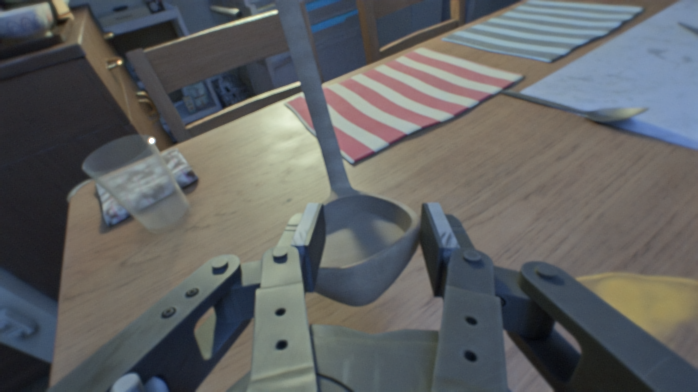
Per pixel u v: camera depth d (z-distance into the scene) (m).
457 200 0.335
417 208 0.336
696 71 0.449
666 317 0.219
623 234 0.273
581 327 0.067
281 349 0.063
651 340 0.062
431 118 0.464
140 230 0.382
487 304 0.067
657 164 0.328
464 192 0.343
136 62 0.612
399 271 0.128
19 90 0.605
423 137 0.435
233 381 0.233
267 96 0.790
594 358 0.065
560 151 0.368
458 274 0.084
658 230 0.271
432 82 0.558
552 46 0.591
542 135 0.396
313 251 0.114
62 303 0.316
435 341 0.067
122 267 0.340
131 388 0.060
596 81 0.472
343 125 0.492
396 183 0.372
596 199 0.307
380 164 0.405
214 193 0.415
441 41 0.716
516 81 0.511
